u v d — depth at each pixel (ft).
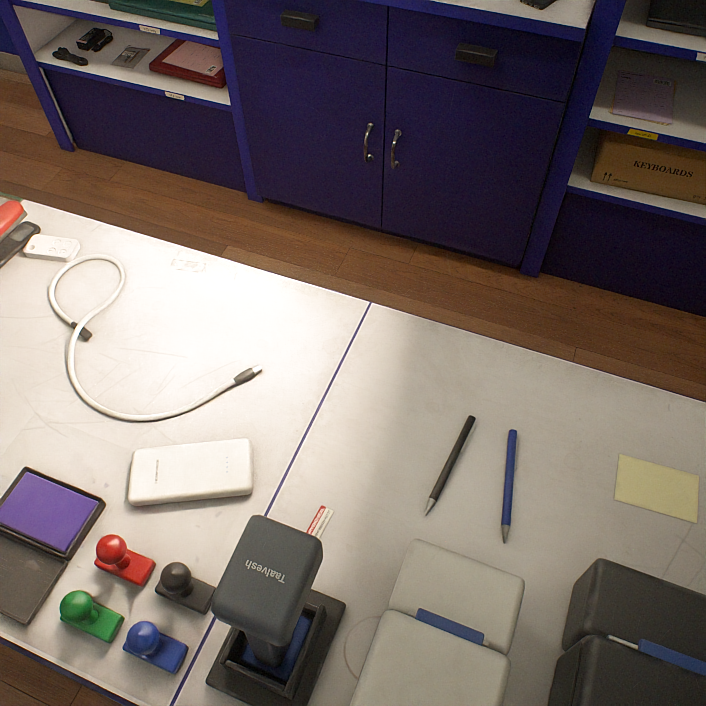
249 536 1.736
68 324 2.926
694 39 4.828
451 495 2.424
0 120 8.873
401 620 1.829
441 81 5.522
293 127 6.533
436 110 5.759
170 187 7.998
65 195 7.949
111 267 3.125
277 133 6.676
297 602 1.661
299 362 2.785
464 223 6.656
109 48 7.569
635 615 1.883
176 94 7.021
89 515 2.358
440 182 6.365
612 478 2.452
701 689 1.669
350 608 2.195
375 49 5.525
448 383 2.711
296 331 2.882
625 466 2.476
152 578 2.264
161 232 7.544
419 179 6.436
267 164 7.075
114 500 2.434
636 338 6.550
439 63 5.402
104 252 3.184
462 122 5.753
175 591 2.052
